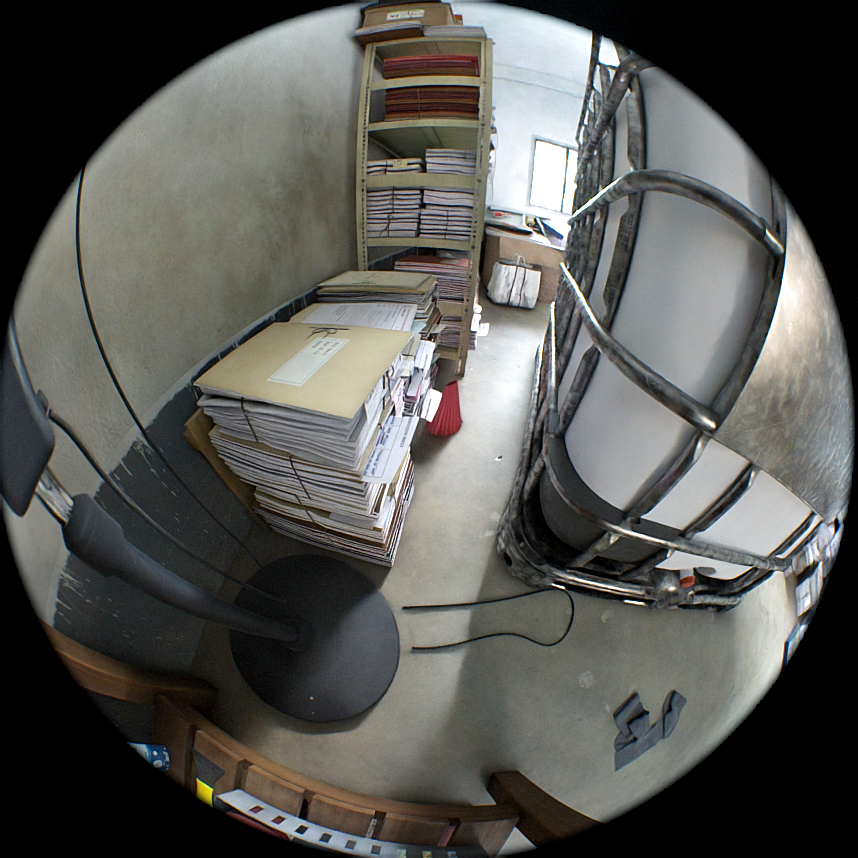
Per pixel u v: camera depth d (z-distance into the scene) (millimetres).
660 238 151
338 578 514
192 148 130
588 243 463
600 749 170
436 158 595
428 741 270
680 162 65
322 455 327
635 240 200
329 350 364
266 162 320
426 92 377
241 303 459
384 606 483
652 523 295
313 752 213
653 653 333
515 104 1462
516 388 1121
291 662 344
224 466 444
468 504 705
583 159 389
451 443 868
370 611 467
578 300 392
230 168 246
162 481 323
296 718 273
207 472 447
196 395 395
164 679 148
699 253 113
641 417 247
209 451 401
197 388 395
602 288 346
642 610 436
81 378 133
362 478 339
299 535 575
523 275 1851
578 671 360
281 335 411
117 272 144
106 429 195
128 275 168
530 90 1182
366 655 393
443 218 762
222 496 497
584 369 340
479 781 176
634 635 391
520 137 1882
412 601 513
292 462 348
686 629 343
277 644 364
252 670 318
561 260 1912
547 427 450
